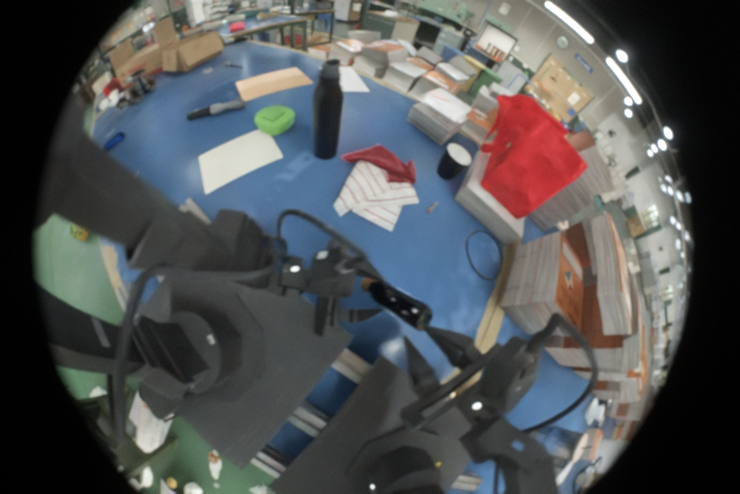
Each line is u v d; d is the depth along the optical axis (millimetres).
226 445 191
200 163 421
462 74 904
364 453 232
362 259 142
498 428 102
